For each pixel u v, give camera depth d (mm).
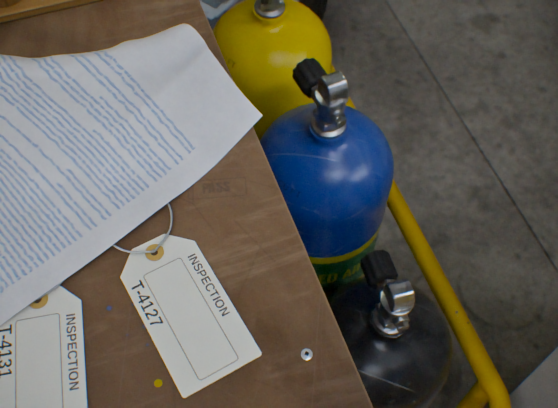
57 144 512
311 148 832
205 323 461
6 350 450
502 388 874
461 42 1829
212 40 603
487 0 1916
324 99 777
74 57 494
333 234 873
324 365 447
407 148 1641
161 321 461
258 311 467
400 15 1883
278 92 953
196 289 474
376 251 802
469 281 1455
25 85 490
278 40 936
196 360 447
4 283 473
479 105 1713
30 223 498
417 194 1572
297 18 957
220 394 437
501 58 1799
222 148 537
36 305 467
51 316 463
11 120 500
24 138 507
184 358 448
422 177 1597
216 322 461
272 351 452
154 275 480
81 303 469
